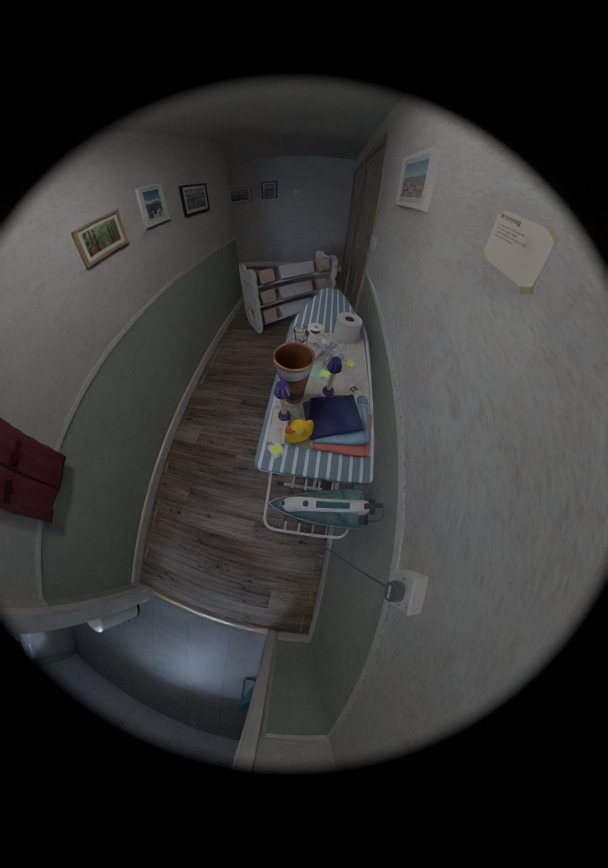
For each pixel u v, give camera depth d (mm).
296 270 1603
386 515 527
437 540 274
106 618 492
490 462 199
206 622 894
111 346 766
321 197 1776
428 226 295
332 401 670
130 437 1055
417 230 361
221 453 1500
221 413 1658
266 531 1250
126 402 985
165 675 501
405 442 510
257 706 201
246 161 1157
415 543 341
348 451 593
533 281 78
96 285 517
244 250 2855
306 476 577
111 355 789
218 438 1556
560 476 72
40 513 327
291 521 1284
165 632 784
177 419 1580
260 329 1994
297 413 666
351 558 712
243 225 2362
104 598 526
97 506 750
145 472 1226
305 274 1708
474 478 228
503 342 173
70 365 532
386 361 732
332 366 562
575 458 53
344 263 2740
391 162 301
